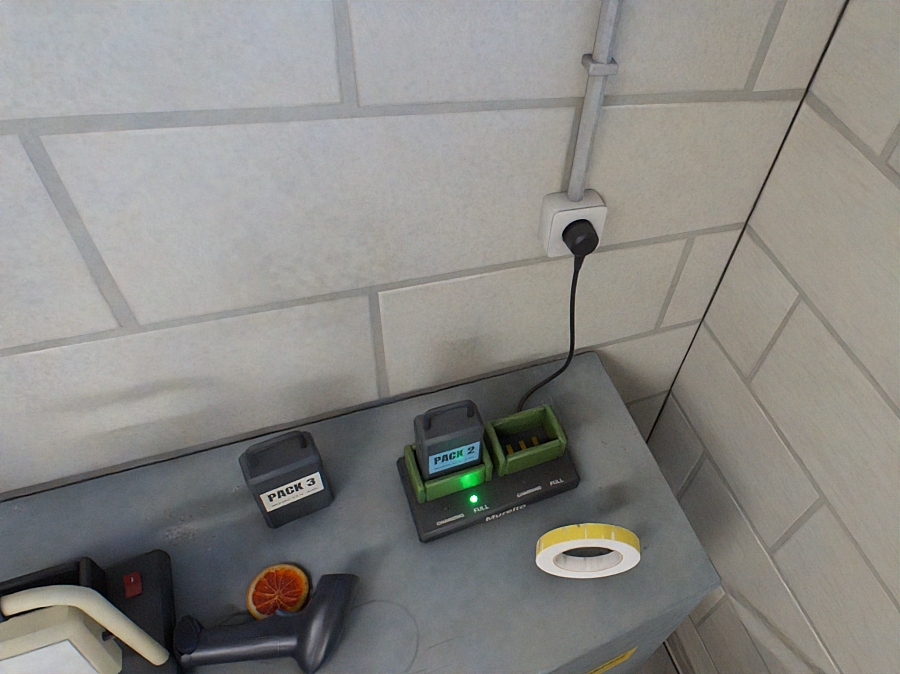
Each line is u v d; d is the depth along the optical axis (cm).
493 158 65.5
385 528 74.0
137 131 47.6
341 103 53.6
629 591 76.6
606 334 101.9
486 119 61.6
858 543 90.8
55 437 64.7
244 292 62.8
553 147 68.2
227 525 69.7
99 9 41.0
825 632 102.1
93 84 44.0
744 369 105.9
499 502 77.1
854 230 79.4
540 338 93.8
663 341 112.9
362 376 80.9
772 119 82.0
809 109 81.4
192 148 50.3
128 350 61.4
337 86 52.4
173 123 48.5
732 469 116.0
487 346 88.9
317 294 67.5
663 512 84.8
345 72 51.9
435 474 72.7
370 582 69.7
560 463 82.7
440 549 74.1
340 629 63.2
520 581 74.1
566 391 93.6
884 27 69.4
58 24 40.5
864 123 74.5
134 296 57.4
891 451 81.7
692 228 91.5
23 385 58.5
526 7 55.1
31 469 66.2
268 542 69.6
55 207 48.7
